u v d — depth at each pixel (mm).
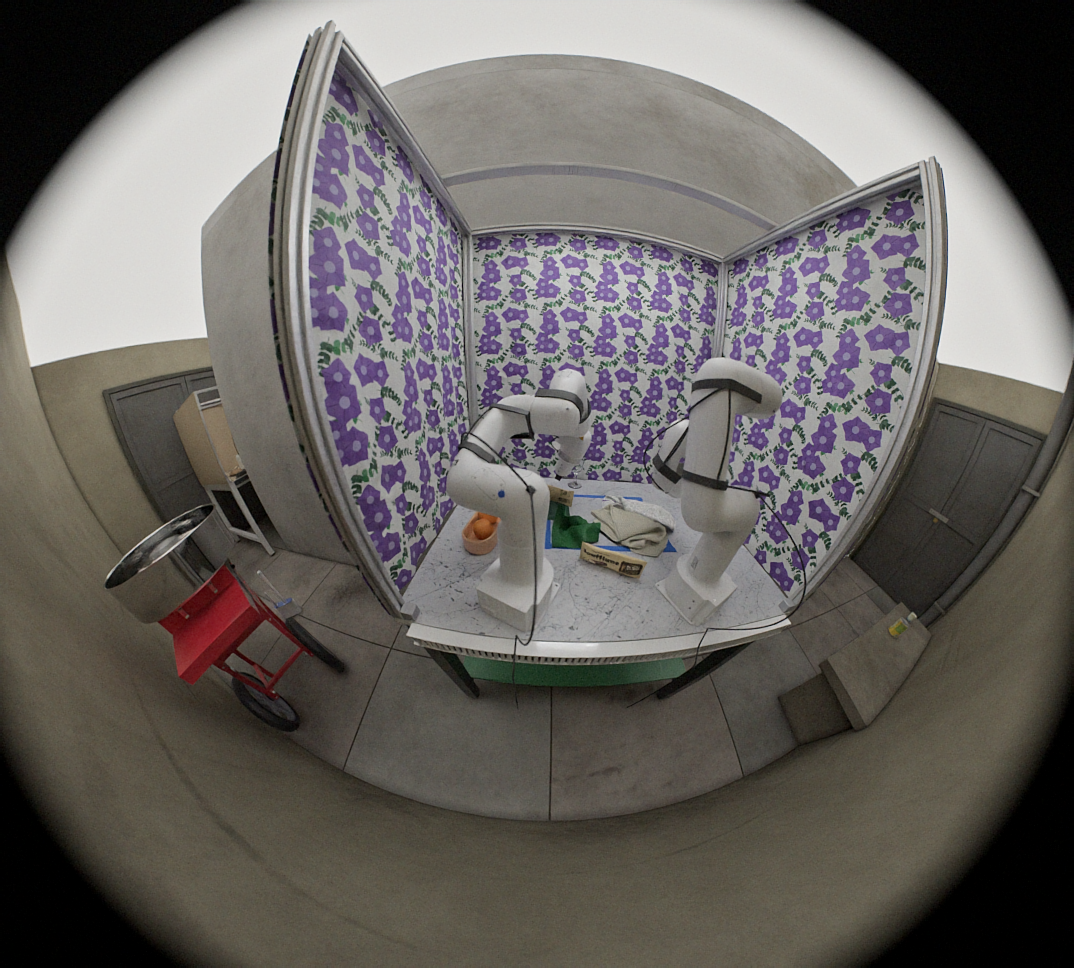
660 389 723
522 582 376
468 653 376
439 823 274
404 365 393
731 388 195
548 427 403
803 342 252
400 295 312
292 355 141
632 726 672
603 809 385
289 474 1095
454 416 697
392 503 423
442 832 230
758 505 264
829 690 302
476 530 563
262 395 793
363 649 963
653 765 502
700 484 261
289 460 1036
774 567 415
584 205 394
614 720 711
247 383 737
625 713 731
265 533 1770
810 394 278
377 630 1084
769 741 392
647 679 693
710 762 435
